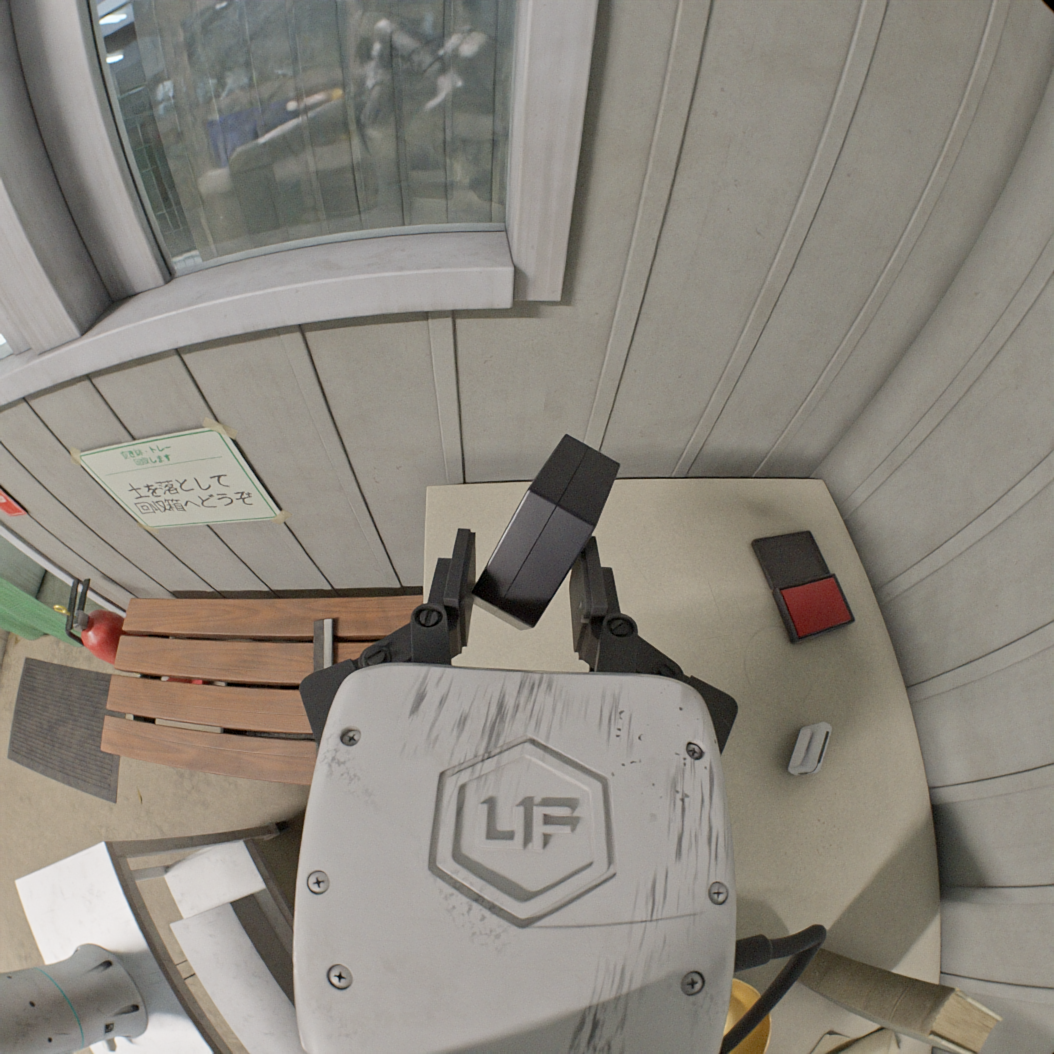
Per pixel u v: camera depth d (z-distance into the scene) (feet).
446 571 0.526
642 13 0.483
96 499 1.692
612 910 0.203
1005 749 0.811
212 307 0.951
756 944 0.216
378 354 1.309
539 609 0.520
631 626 0.456
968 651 1.078
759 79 0.582
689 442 1.804
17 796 2.262
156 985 0.766
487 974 0.170
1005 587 0.927
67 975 0.492
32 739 2.665
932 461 1.270
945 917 0.775
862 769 1.179
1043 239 0.505
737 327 1.287
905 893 0.877
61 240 0.685
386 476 1.860
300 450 1.651
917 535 1.378
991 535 0.997
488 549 1.615
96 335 0.898
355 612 2.497
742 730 1.285
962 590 1.134
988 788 0.831
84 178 0.607
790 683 1.372
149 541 2.079
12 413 1.076
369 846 0.230
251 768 1.949
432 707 0.316
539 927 0.194
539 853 0.236
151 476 1.608
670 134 0.745
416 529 2.260
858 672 1.387
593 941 0.187
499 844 0.237
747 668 1.404
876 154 0.671
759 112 0.662
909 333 1.225
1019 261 0.641
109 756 2.833
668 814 0.256
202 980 1.362
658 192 0.889
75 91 0.363
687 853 0.233
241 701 2.143
